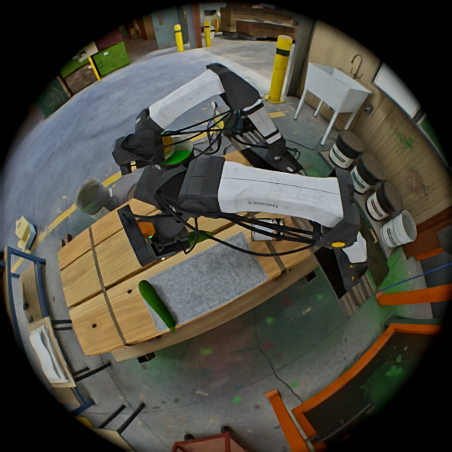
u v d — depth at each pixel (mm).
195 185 236
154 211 662
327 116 1803
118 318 537
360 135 1496
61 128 2174
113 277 584
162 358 1075
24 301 934
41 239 1373
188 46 3442
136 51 4215
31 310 945
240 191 227
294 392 957
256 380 1018
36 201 1567
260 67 2458
